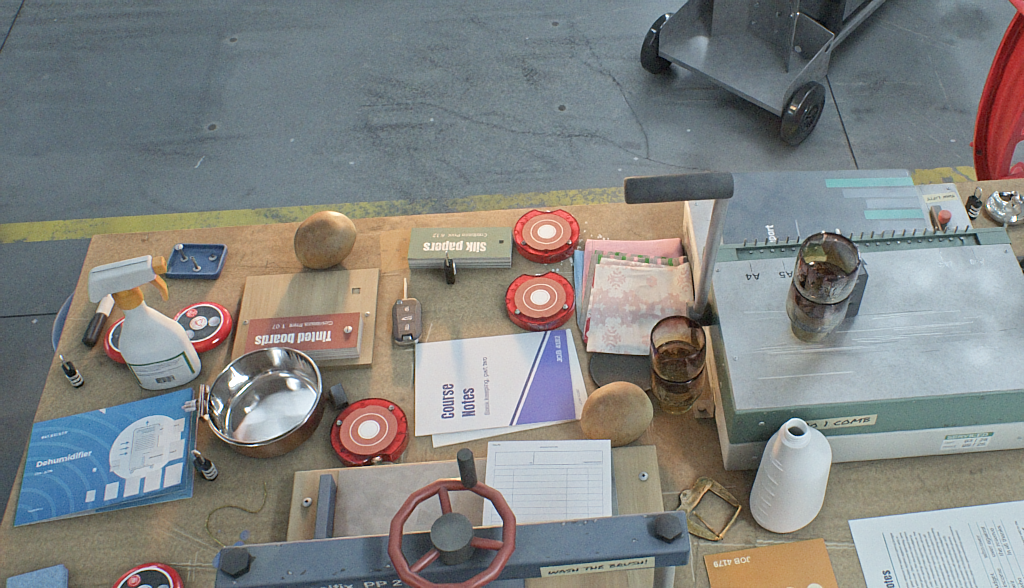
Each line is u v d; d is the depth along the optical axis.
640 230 1.621
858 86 3.152
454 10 3.387
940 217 1.505
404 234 1.613
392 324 1.501
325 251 1.519
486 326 1.499
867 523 1.302
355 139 2.990
